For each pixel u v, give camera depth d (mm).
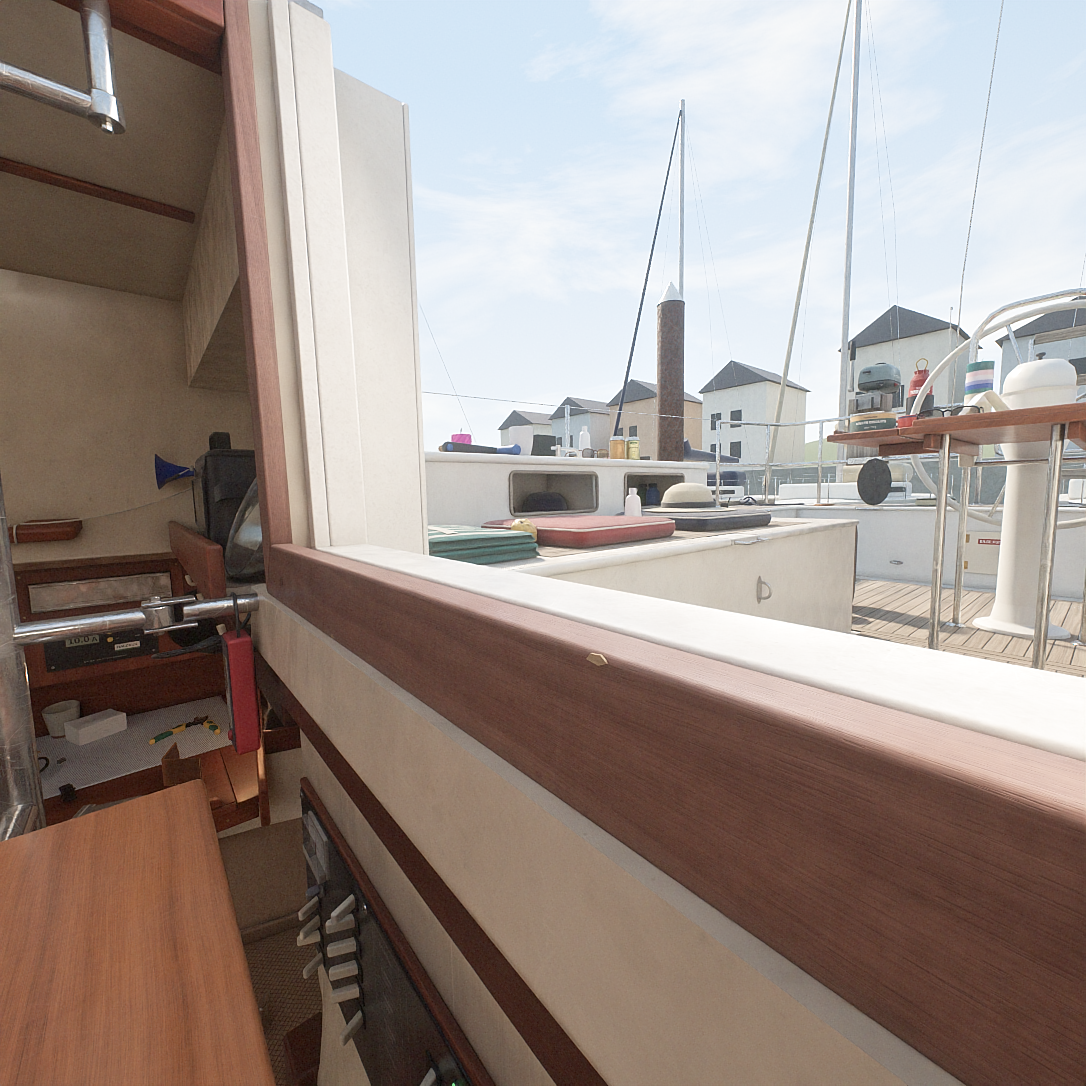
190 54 532
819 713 107
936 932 89
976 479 2881
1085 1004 75
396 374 690
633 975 139
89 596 1370
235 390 1317
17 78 423
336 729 349
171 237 914
